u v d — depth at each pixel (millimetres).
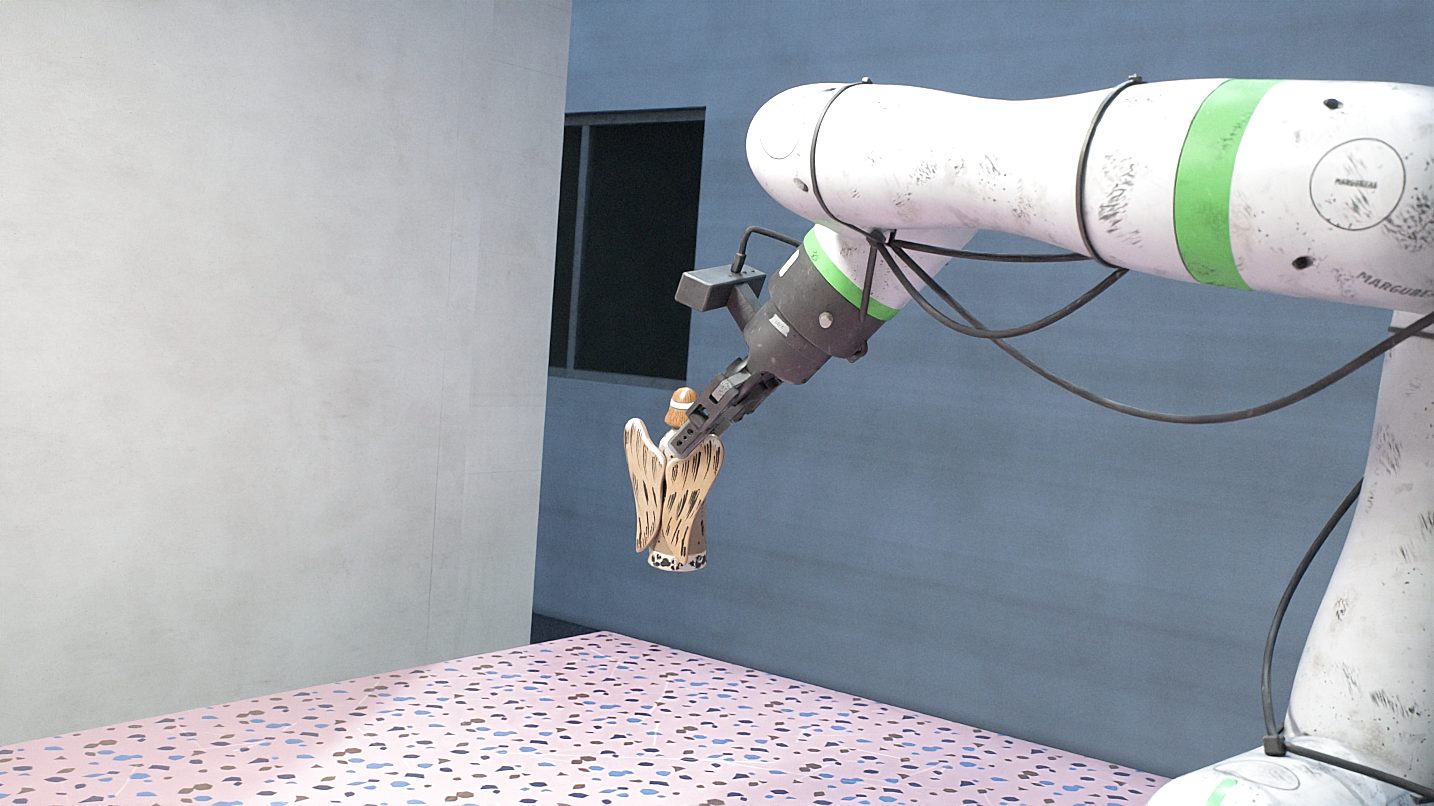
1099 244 868
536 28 2364
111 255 1812
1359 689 906
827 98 1025
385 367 2180
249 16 1936
